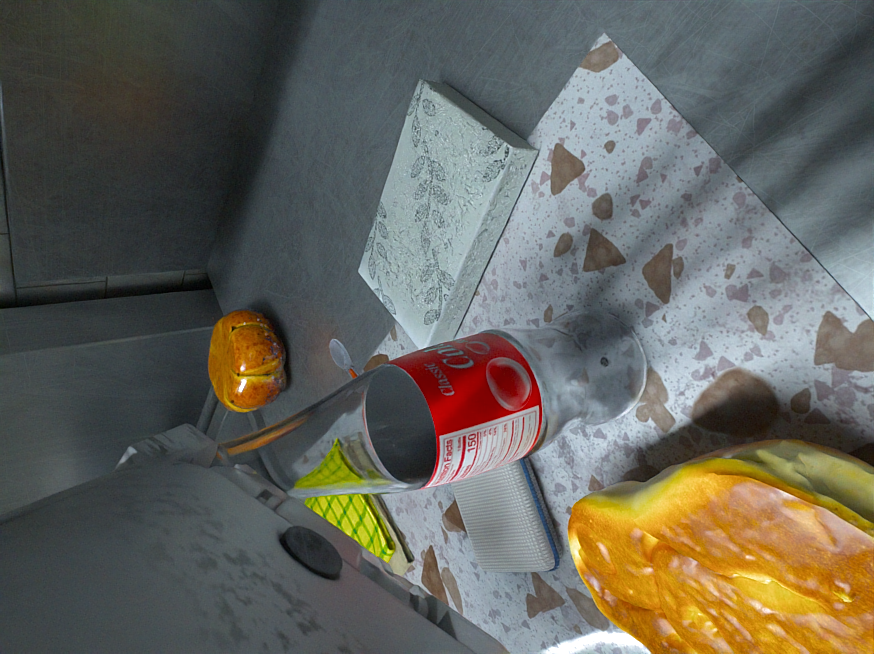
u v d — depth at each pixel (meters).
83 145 0.549
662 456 0.280
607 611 0.268
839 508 0.172
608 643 0.323
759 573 0.197
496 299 0.355
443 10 0.357
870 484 0.180
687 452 0.269
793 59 0.215
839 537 0.171
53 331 0.672
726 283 0.244
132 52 0.498
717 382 0.253
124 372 0.768
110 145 0.563
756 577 0.199
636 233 0.274
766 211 0.228
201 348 0.808
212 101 0.575
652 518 0.226
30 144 0.524
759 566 0.195
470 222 0.325
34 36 0.452
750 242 0.235
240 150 0.640
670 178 0.257
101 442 0.903
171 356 0.789
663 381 0.274
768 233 0.229
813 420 0.226
